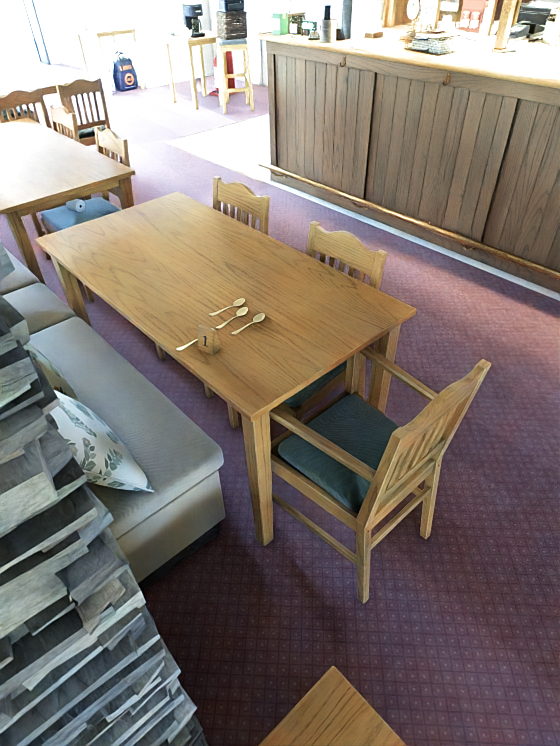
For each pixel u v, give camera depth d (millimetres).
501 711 1452
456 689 1497
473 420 2301
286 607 1688
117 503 1493
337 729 1076
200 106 6475
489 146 2981
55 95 7087
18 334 424
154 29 6970
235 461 2155
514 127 2830
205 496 1696
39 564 524
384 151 3537
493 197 3105
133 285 1831
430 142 3248
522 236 3083
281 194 4289
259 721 1448
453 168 3213
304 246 3586
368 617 1658
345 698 1119
